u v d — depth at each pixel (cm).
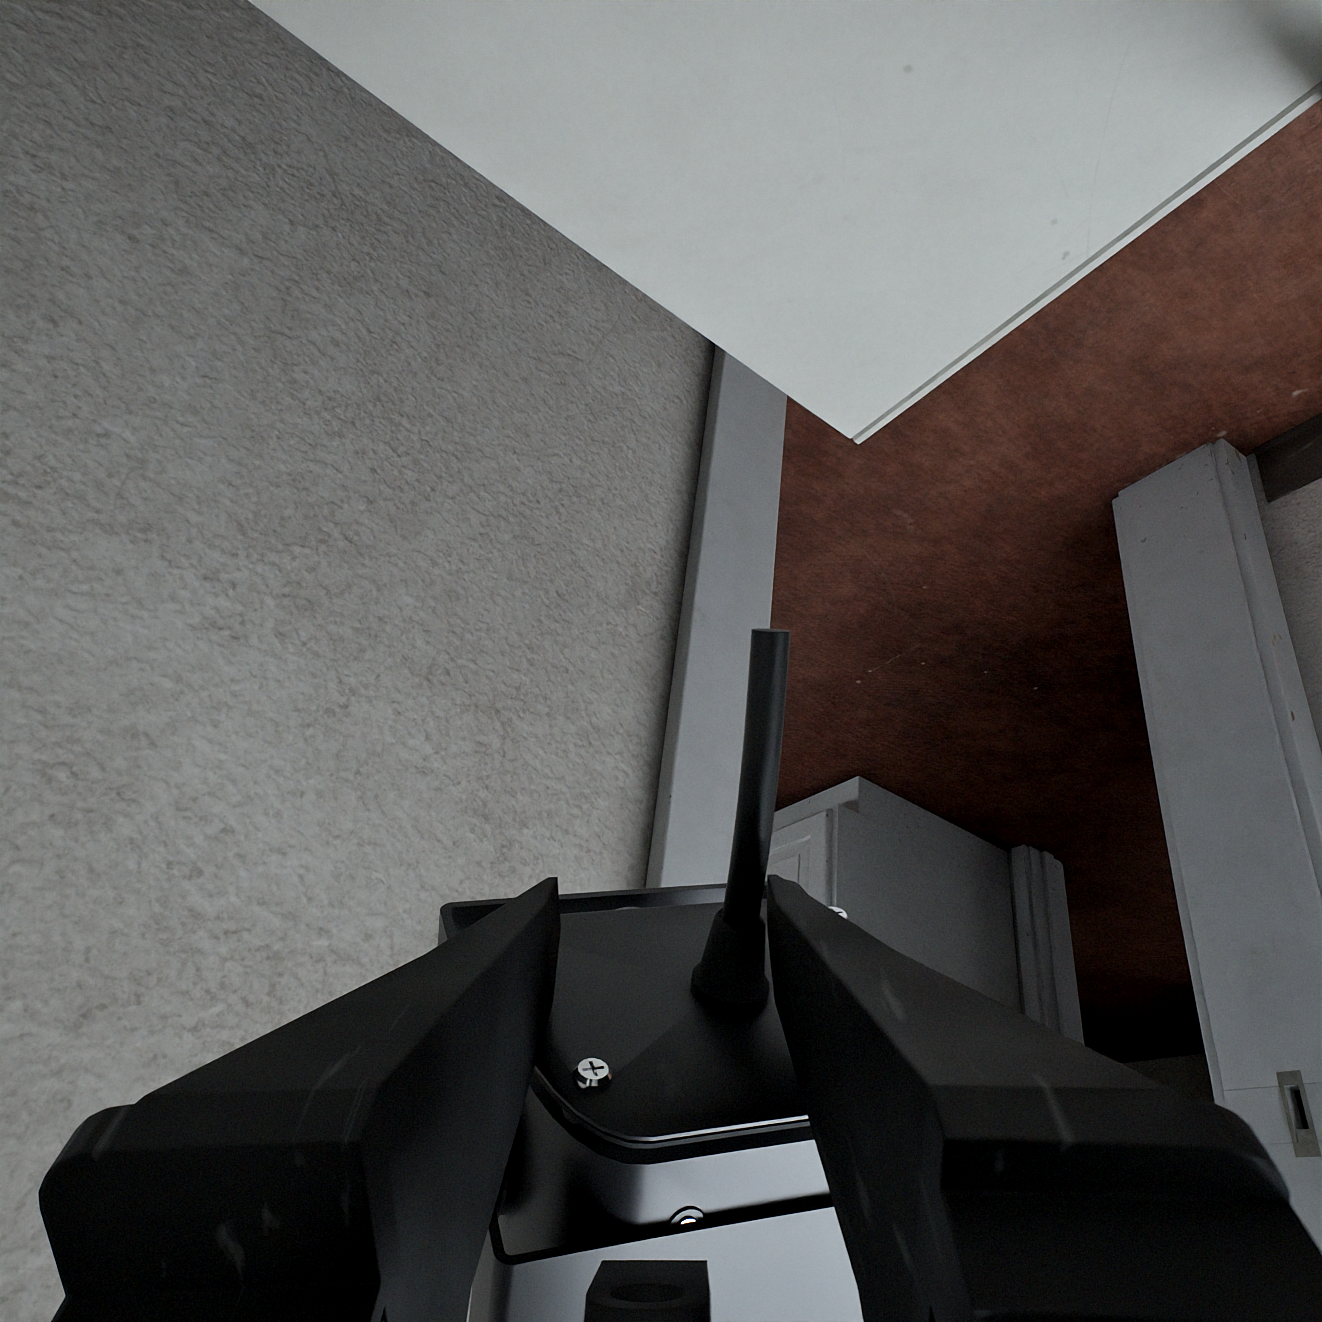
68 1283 10.5
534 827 65.5
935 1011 11.8
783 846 256.0
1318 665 141.7
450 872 61.0
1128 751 234.4
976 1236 9.4
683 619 79.8
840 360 47.0
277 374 67.6
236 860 54.3
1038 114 37.8
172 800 53.7
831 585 200.2
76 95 67.2
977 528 183.3
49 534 55.5
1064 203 40.2
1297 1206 113.5
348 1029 11.7
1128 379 155.3
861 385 48.0
